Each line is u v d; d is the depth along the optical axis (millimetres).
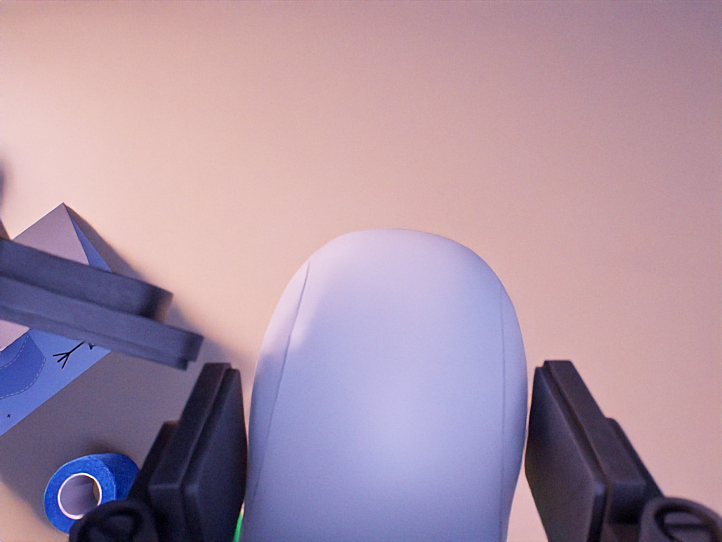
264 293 485
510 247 489
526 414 131
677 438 455
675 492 447
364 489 114
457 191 501
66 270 113
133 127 518
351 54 530
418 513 114
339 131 514
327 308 126
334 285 130
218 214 500
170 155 512
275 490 120
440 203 499
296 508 117
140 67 531
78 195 506
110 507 95
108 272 116
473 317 126
